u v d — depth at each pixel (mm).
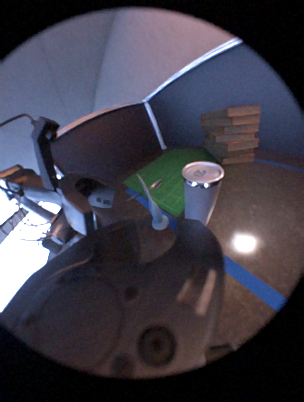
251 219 92
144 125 666
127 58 268
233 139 174
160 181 355
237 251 79
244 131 129
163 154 673
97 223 322
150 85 435
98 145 567
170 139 706
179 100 367
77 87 615
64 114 1030
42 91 335
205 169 96
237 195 149
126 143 663
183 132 546
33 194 108
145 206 308
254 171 144
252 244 65
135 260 83
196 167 108
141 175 527
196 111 347
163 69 260
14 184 81
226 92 138
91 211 105
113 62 341
